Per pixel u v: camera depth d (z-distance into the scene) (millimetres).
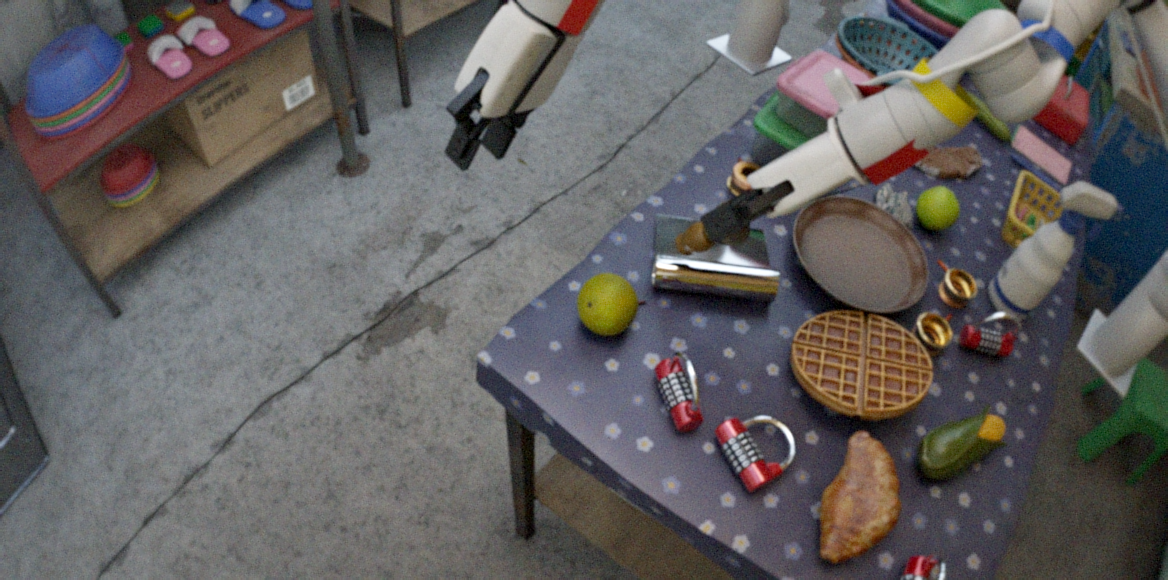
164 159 1692
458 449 1432
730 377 741
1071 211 705
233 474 1308
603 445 675
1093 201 669
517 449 921
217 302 1590
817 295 829
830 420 716
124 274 1602
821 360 720
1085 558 1326
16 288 1503
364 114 1989
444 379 1538
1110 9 465
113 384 1385
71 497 1168
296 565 1206
